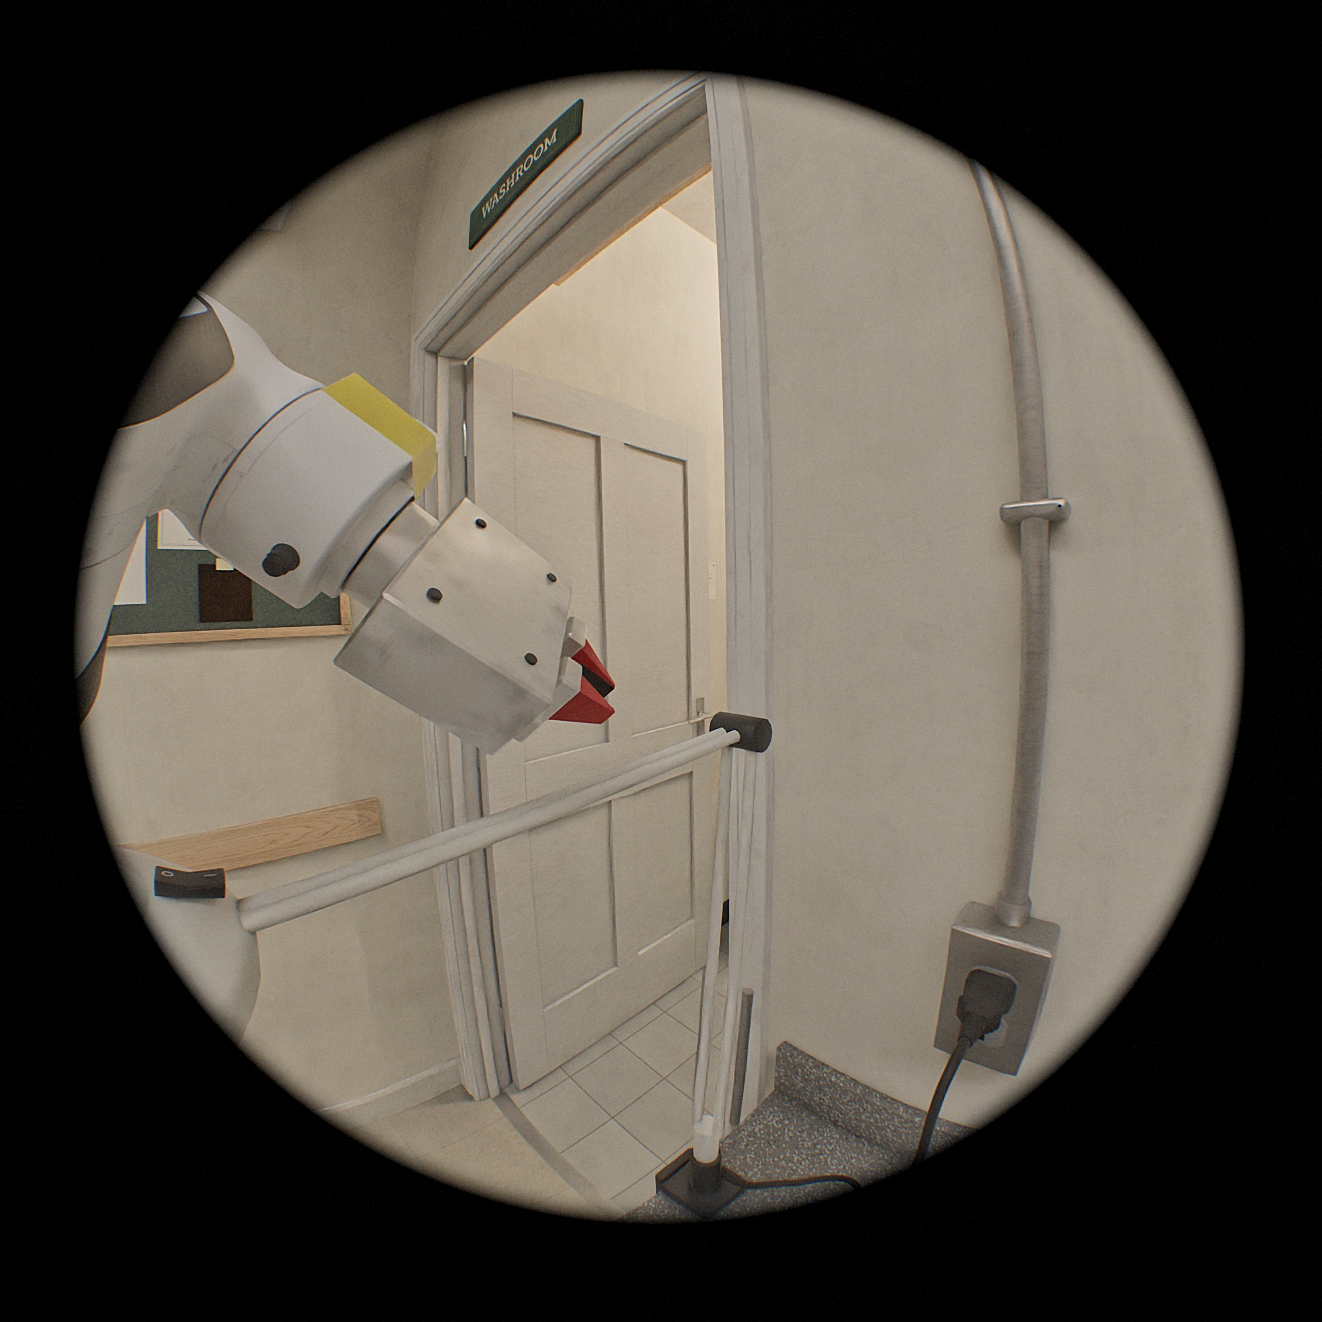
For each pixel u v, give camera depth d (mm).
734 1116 360
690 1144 1135
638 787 1601
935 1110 245
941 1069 387
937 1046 345
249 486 167
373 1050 1163
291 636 1044
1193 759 266
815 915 479
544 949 1378
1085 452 304
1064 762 326
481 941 1274
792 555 475
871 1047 437
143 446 112
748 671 508
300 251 987
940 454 374
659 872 1703
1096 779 312
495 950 1310
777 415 475
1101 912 306
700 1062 376
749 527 496
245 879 986
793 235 443
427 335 1080
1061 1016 319
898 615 408
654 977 1683
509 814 249
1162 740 281
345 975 1128
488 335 1083
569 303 1520
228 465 163
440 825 1204
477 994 1251
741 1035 360
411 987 1244
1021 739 329
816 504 454
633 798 1606
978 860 370
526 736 224
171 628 886
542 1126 1189
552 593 276
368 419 204
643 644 1615
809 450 455
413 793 1256
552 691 217
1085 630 314
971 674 370
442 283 1045
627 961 1590
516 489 1280
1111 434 291
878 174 375
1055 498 304
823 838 469
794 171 432
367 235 1090
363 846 1169
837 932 462
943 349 363
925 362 374
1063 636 324
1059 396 311
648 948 1661
